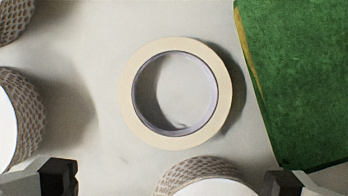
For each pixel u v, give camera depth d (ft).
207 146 1.014
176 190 0.796
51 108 0.958
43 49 0.939
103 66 0.961
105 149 0.985
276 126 0.900
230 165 0.997
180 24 0.971
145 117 0.987
